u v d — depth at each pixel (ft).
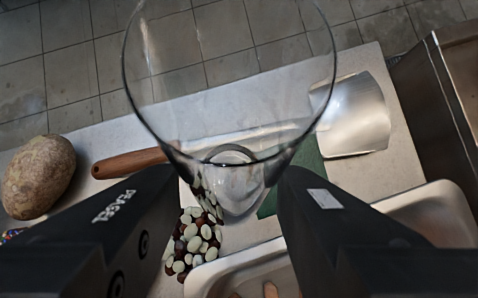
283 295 0.939
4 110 3.954
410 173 1.008
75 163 0.992
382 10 4.072
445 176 1.439
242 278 0.951
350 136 1.006
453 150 1.351
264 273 0.955
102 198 0.275
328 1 4.130
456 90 1.269
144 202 0.267
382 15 4.056
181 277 0.903
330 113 1.039
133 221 0.230
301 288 0.259
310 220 0.239
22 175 0.864
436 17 4.021
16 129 3.892
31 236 0.207
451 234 0.809
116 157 0.988
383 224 0.236
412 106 1.577
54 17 4.229
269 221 0.992
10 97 3.991
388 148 1.029
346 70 1.094
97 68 4.037
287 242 0.329
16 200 0.864
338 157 1.028
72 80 4.012
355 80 1.030
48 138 0.924
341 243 0.206
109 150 1.062
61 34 4.167
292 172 0.365
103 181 1.039
